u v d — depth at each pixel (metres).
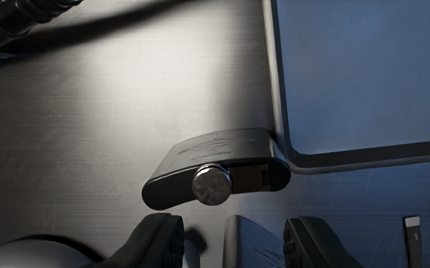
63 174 0.307
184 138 0.292
